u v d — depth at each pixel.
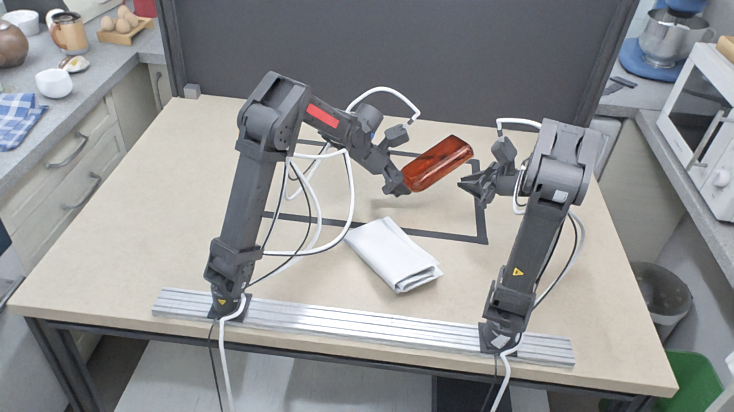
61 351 1.142
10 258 1.314
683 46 1.796
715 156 1.307
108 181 1.335
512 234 1.295
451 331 1.031
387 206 1.341
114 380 1.845
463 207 1.361
